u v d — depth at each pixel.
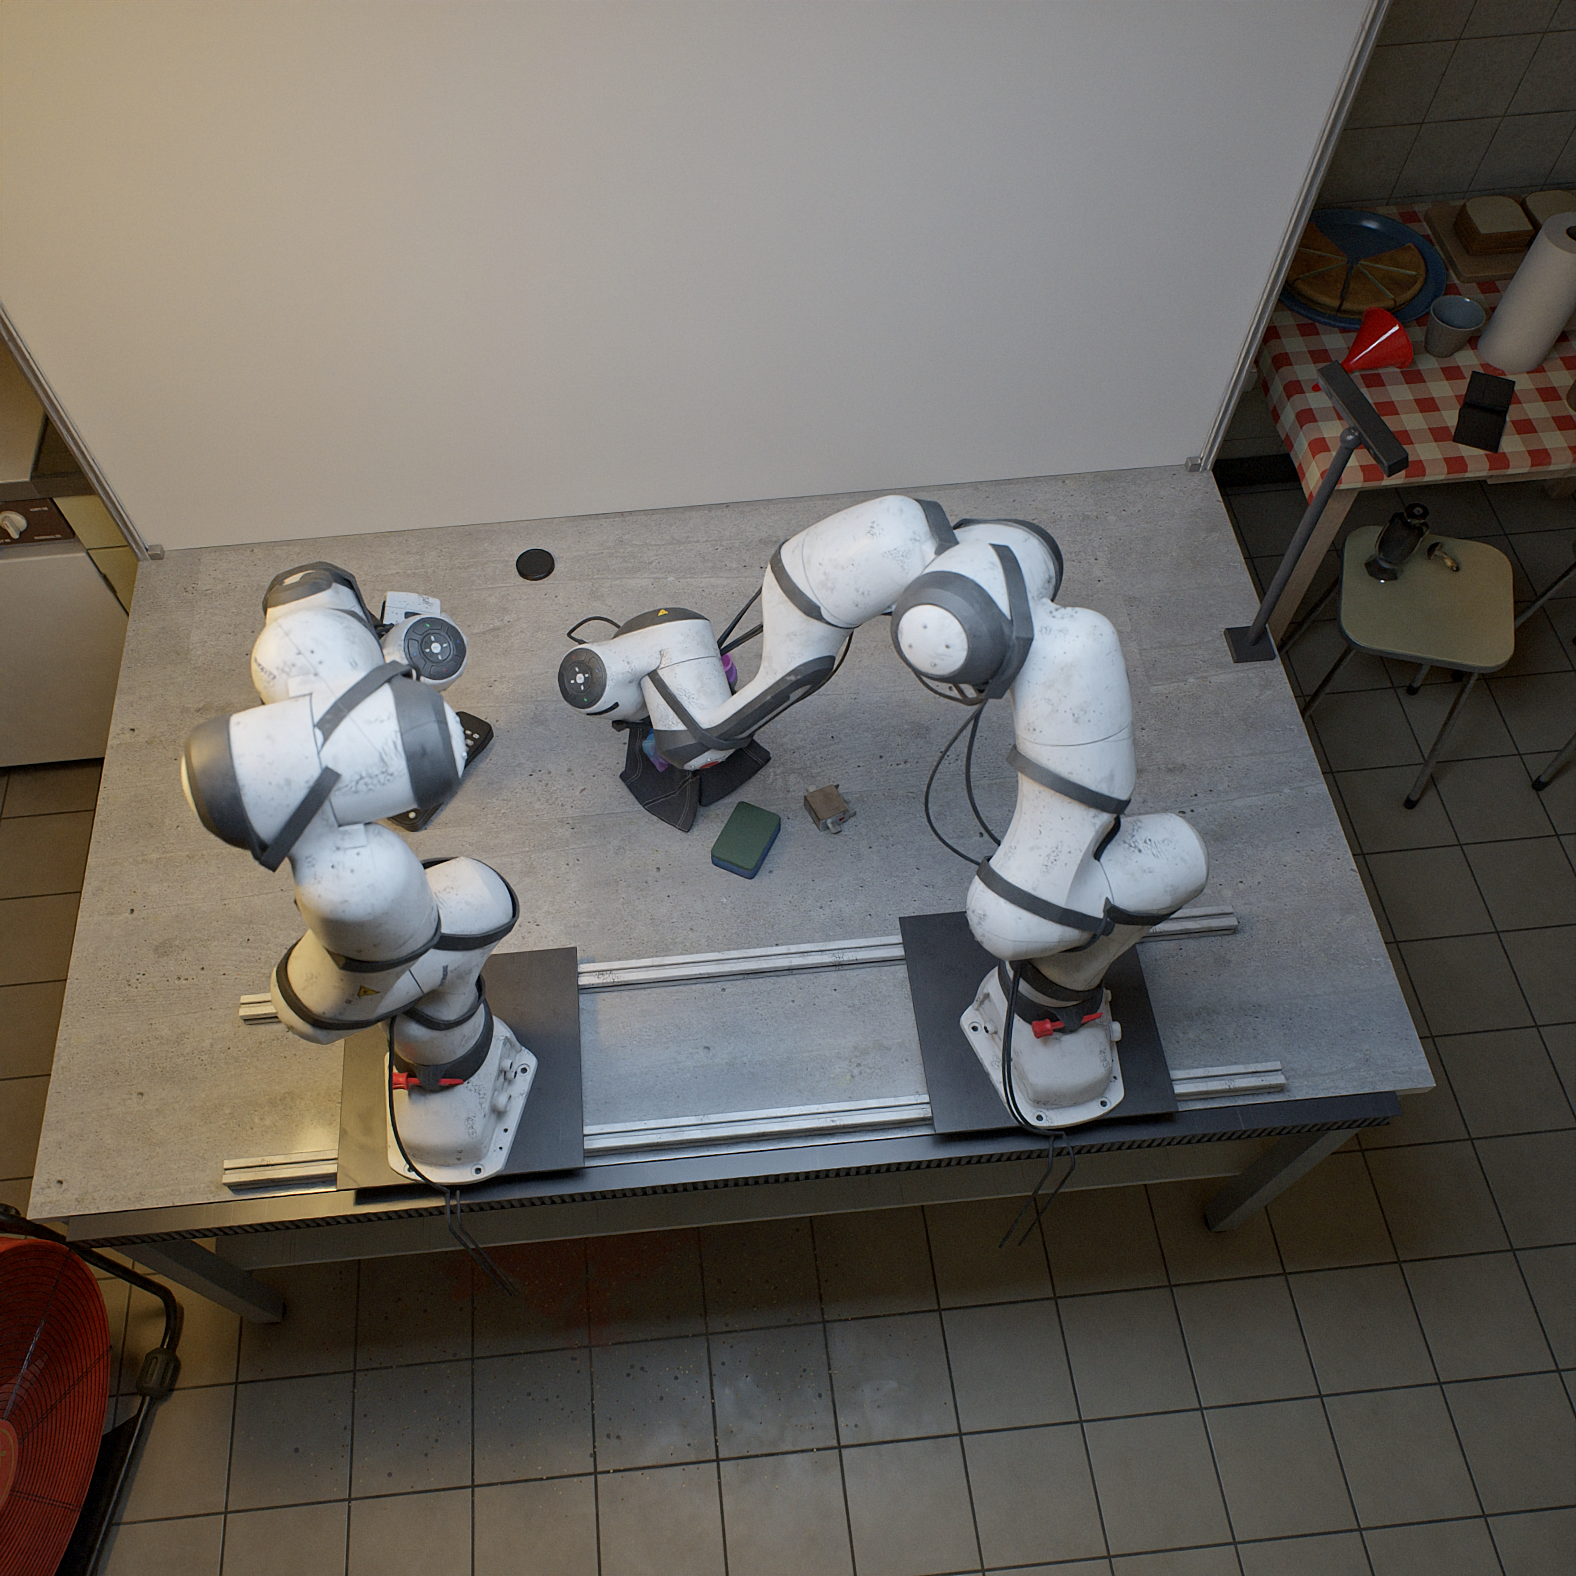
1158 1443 2.186
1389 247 2.471
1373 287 2.373
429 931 1.222
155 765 1.932
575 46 1.505
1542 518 3.137
